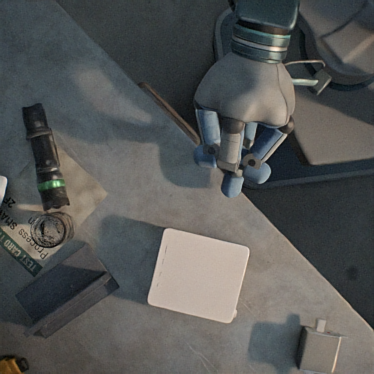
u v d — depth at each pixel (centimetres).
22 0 73.2
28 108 70.1
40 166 69.8
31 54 73.1
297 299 72.0
